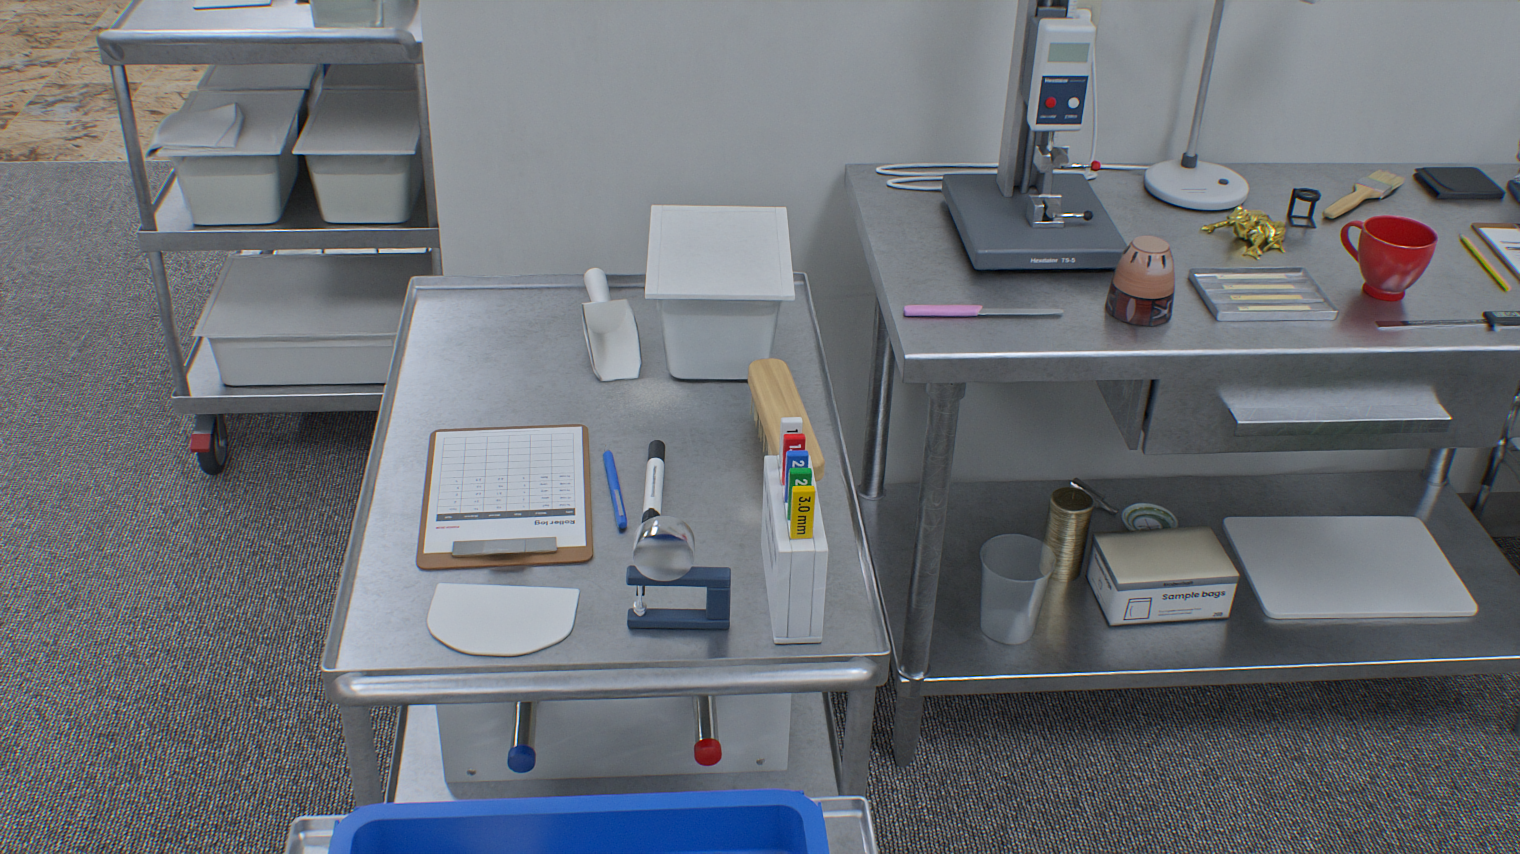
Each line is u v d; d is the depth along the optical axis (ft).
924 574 7.267
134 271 12.264
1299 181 8.021
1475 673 7.926
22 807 7.571
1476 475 9.616
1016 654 7.796
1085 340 6.544
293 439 10.351
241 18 8.847
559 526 4.996
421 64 8.558
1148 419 6.757
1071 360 6.474
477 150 7.882
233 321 9.616
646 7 7.544
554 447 5.374
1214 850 7.597
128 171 13.846
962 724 8.288
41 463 10.023
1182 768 8.061
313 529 9.534
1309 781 8.006
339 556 9.320
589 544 4.928
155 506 9.676
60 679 8.341
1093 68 7.521
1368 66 8.027
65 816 7.534
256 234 9.009
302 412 10.630
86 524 9.498
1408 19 7.899
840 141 8.021
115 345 11.300
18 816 7.521
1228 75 7.992
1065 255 6.981
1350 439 6.877
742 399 5.700
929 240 7.293
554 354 5.927
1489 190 7.910
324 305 9.821
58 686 8.295
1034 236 7.070
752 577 4.831
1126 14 7.765
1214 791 7.929
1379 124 8.218
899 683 7.631
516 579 4.786
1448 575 8.380
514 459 5.305
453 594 4.695
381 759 7.935
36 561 9.179
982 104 7.971
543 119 7.819
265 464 10.098
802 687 4.194
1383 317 6.805
